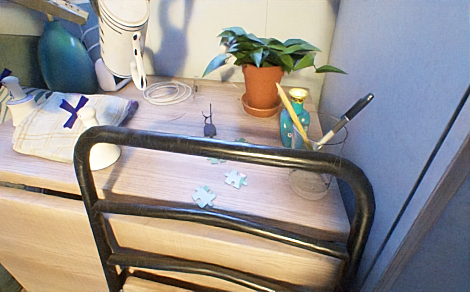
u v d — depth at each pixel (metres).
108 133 0.241
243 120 0.501
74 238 0.375
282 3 0.567
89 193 0.284
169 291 0.346
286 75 0.655
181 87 0.650
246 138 0.444
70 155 0.382
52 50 0.501
